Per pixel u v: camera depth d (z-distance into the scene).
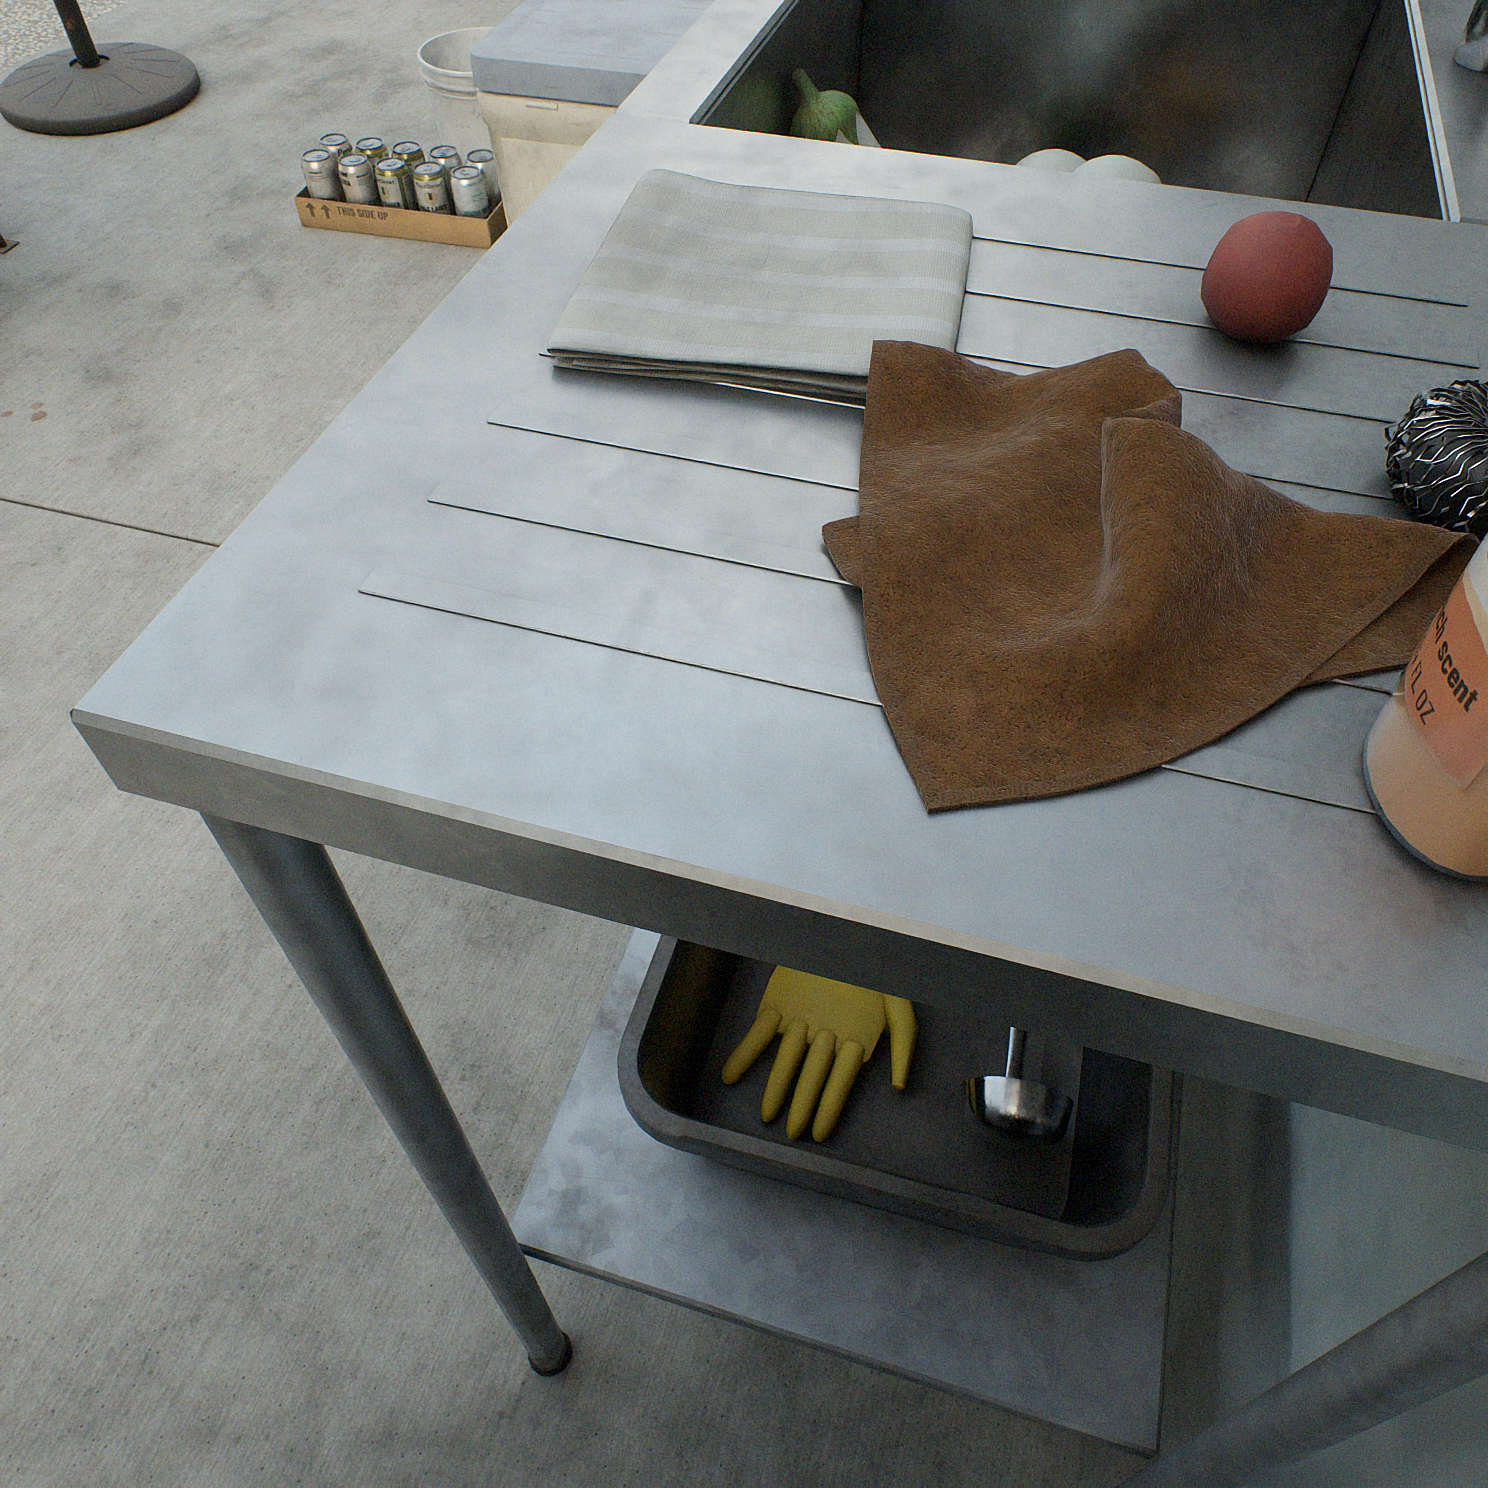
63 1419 1.002
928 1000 0.327
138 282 2.243
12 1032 1.235
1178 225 0.549
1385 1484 0.591
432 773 0.335
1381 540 0.380
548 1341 0.961
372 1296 1.066
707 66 0.673
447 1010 1.251
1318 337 0.483
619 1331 1.047
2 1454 0.986
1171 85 0.916
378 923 1.321
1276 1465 0.594
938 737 0.341
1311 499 0.416
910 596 0.371
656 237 0.516
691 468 0.428
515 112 2.061
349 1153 1.151
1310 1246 0.746
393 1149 1.154
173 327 2.138
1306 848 0.318
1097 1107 0.889
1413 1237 0.609
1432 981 0.292
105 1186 1.130
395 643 0.370
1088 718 0.342
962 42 0.936
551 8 2.144
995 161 0.997
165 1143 1.158
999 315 0.497
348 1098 1.188
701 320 0.479
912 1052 0.938
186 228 2.383
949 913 0.305
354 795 0.335
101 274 2.263
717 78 0.662
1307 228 0.454
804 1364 1.030
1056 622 0.363
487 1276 0.804
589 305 0.481
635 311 0.481
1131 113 0.939
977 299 0.505
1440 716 0.292
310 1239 1.098
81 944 1.304
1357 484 0.420
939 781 0.331
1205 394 0.459
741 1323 0.840
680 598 0.383
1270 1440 0.577
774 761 0.338
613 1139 0.916
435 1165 0.643
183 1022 1.242
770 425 0.445
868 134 0.796
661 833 0.322
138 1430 0.997
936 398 0.438
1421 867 0.314
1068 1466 0.980
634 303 0.485
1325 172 0.895
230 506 1.803
